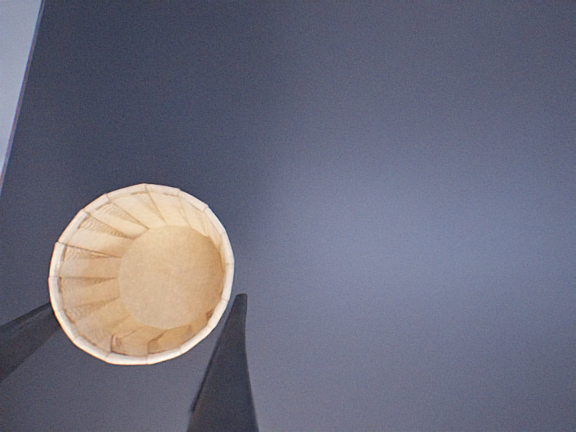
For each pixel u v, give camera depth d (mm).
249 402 90
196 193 197
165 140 203
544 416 184
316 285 191
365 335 187
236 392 93
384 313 190
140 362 136
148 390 175
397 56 224
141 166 199
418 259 197
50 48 210
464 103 219
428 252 198
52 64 208
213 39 218
